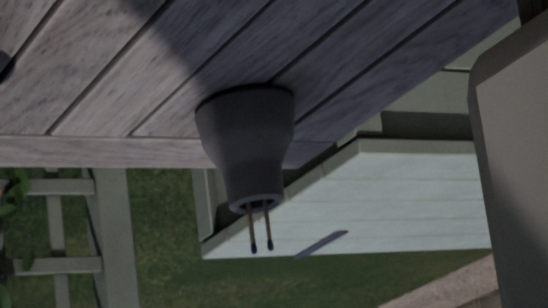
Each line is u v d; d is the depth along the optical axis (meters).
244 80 1.030
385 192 2.284
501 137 0.349
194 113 1.081
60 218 2.363
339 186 2.190
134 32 0.900
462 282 6.802
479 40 1.038
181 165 1.206
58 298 2.319
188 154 1.179
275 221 2.335
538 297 0.336
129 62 0.947
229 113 1.036
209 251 2.479
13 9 0.829
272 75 1.031
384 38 0.997
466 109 2.222
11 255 4.619
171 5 0.869
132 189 4.100
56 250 2.342
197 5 0.875
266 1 0.889
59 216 2.363
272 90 1.043
